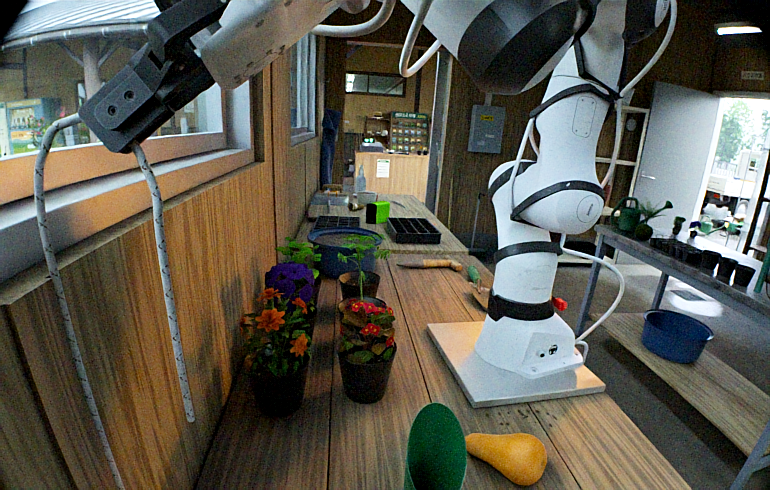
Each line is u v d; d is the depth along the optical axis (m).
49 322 0.224
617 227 2.358
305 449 0.556
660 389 2.111
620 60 0.585
